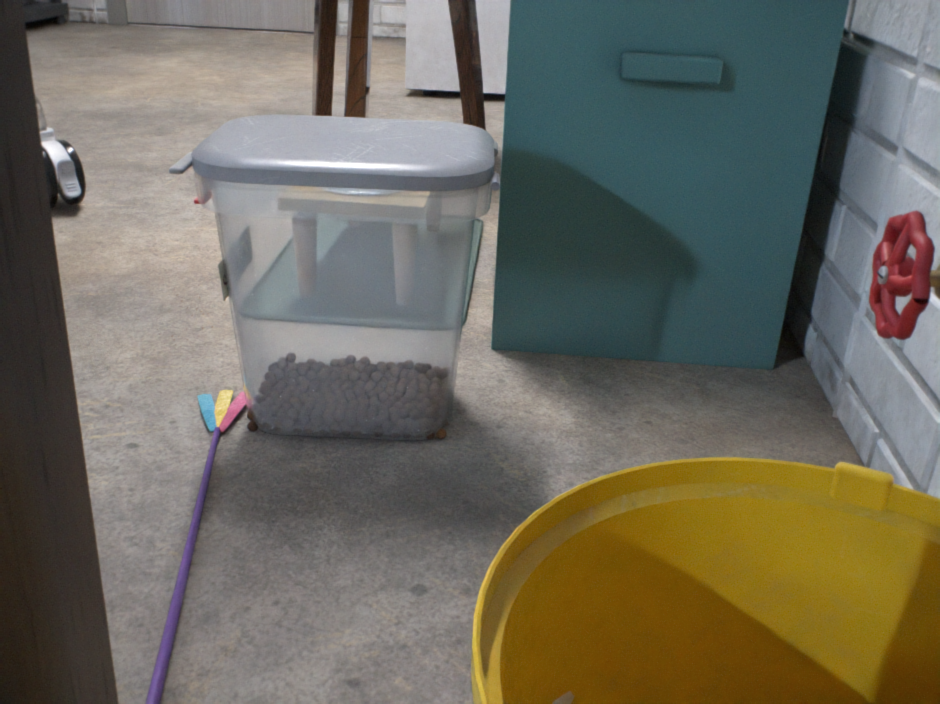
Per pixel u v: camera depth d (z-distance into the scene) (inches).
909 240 15.72
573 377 41.00
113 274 49.94
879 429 34.03
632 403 39.03
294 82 104.79
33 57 113.39
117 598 27.02
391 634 26.12
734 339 41.90
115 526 30.08
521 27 36.94
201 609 26.74
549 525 16.09
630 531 17.12
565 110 38.18
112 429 35.51
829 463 35.30
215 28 143.64
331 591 27.65
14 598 4.88
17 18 4.43
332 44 74.16
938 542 16.41
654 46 36.80
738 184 38.86
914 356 31.01
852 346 37.19
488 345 43.66
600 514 16.72
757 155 38.27
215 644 25.51
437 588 27.96
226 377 39.73
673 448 35.85
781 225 39.45
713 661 18.71
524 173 39.48
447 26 96.00
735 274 40.57
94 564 5.81
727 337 41.89
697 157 38.53
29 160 4.65
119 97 93.25
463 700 24.05
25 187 4.63
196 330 43.91
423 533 30.38
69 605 5.52
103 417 36.30
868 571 17.26
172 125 82.83
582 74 37.51
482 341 44.04
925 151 31.32
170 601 26.99
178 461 33.68
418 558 29.21
